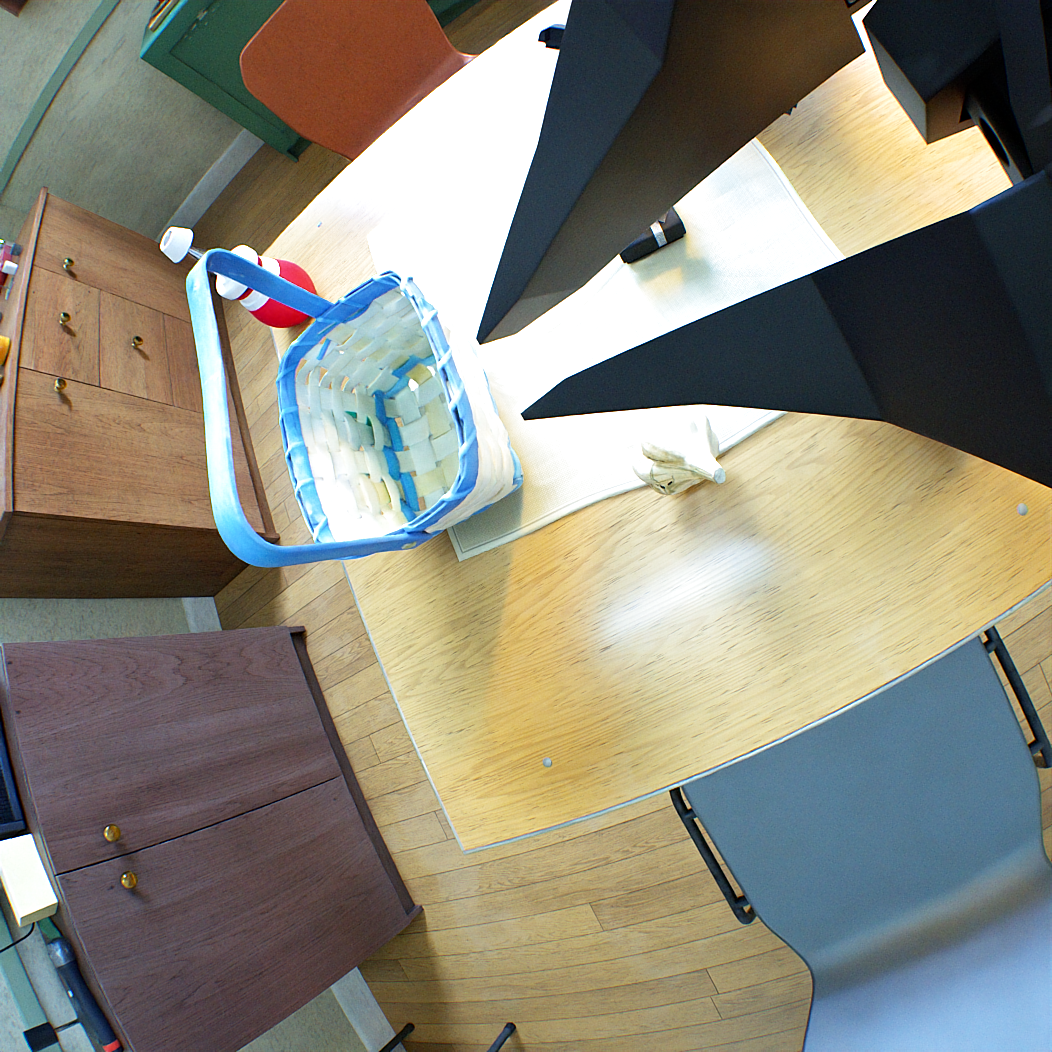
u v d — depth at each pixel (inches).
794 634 12.82
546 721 15.57
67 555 42.37
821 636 12.51
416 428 18.31
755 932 35.22
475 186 18.64
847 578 12.36
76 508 39.05
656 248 15.17
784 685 12.79
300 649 58.00
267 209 73.00
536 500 16.31
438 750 17.12
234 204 78.48
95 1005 21.25
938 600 11.25
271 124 62.92
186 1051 22.25
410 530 12.74
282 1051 38.43
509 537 16.60
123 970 23.09
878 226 12.41
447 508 12.45
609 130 2.04
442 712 17.18
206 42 46.96
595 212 2.62
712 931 36.77
